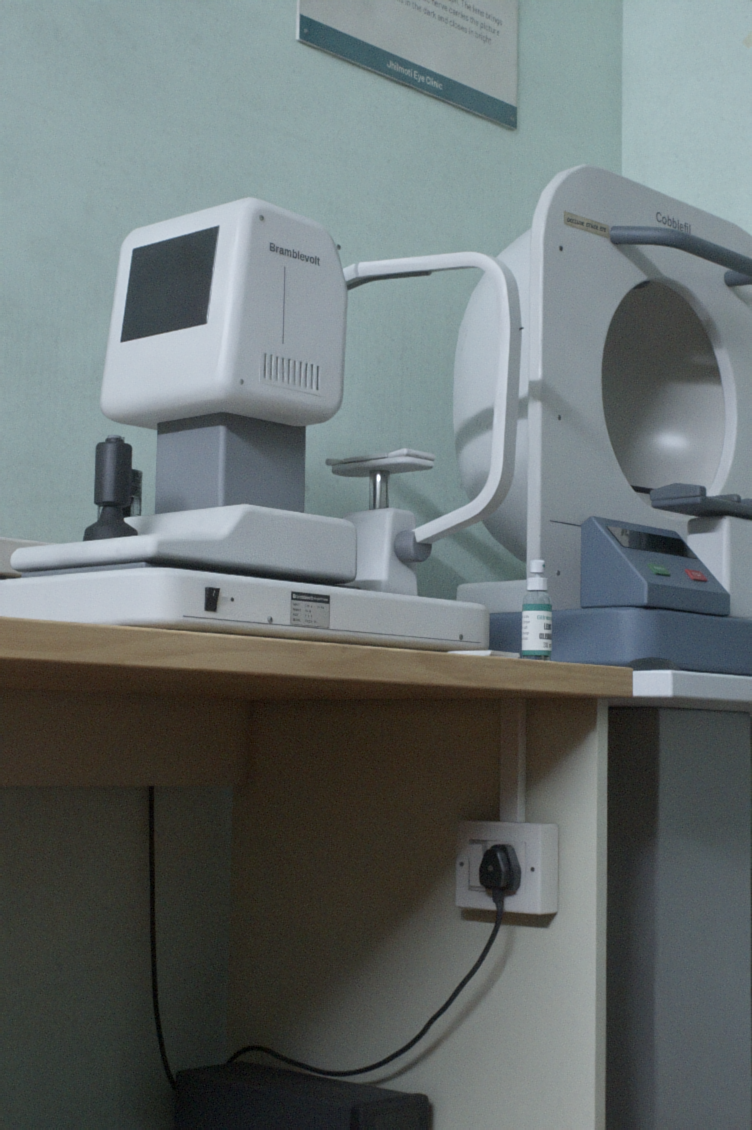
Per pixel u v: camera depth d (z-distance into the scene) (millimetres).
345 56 2374
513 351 1813
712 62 2744
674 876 2133
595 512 2125
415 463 1864
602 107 2813
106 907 2015
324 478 2310
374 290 2400
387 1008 1937
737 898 2232
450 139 2534
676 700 1890
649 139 2812
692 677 1840
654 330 2460
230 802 2160
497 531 2219
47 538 1983
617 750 2162
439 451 2480
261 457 1746
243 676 1437
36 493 1976
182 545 1592
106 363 1783
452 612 1762
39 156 2004
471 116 2572
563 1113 1770
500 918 1785
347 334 2356
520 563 2598
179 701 2044
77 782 1933
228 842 2154
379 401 2395
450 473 2494
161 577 1500
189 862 2108
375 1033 1945
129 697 1991
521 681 1650
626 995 2123
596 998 1757
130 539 1591
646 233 2153
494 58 2609
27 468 1969
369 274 1895
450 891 1892
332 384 1759
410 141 2471
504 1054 1825
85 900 1994
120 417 1767
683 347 2463
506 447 1803
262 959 2072
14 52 1986
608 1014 2137
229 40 2229
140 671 1380
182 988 2089
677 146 2775
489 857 1789
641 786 2134
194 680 1541
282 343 1712
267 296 1701
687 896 2151
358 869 1983
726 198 2706
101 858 2013
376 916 1959
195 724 2060
